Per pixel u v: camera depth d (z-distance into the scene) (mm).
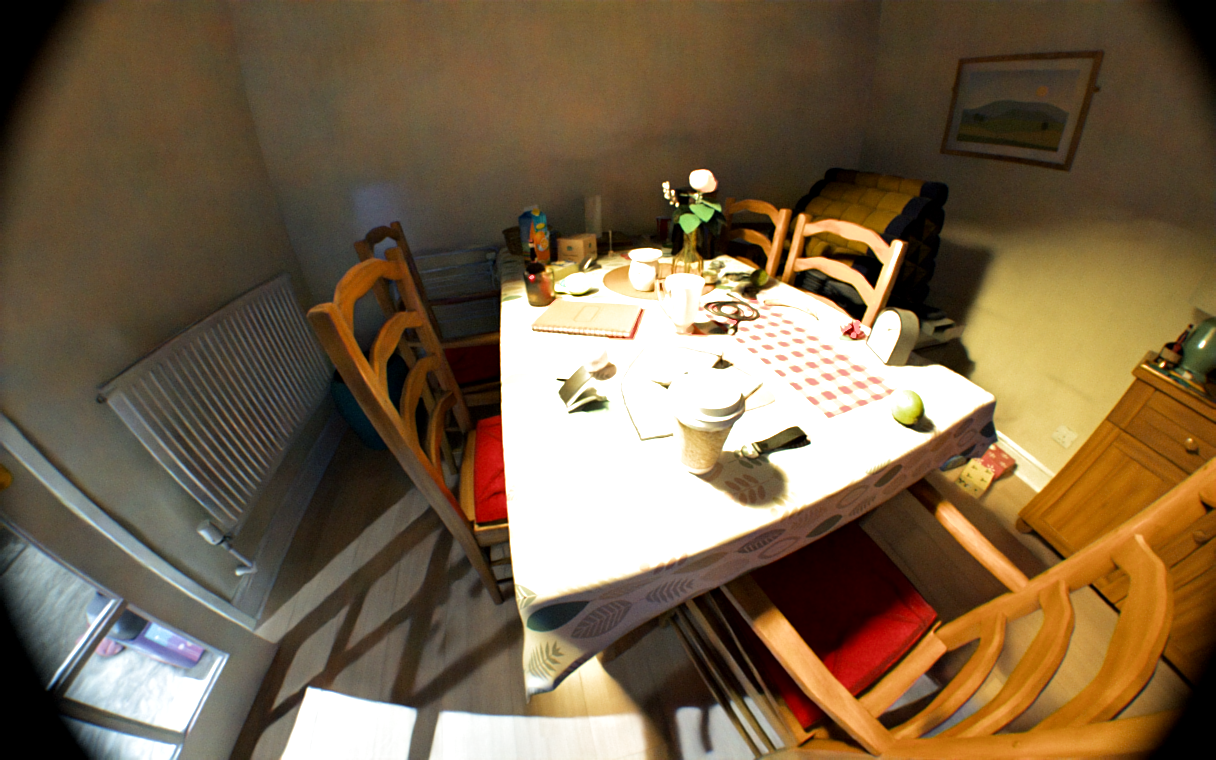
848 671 403
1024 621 666
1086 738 79
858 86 1541
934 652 415
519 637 825
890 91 1457
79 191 375
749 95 1471
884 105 1522
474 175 1382
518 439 483
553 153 1424
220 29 695
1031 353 1084
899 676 399
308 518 1088
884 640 431
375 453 1420
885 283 767
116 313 493
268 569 851
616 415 530
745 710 503
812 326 792
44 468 289
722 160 1629
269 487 975
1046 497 818
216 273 841
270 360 1018
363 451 1426
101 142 406
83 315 408
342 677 660
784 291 995
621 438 487
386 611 844
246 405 879
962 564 880
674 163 1583
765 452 450
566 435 492
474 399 1169
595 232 1477
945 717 239
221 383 784
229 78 794
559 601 302
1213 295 383
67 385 364
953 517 451
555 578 311
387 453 1425
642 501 394
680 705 676
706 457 400
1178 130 428
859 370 621
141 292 565
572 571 318
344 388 1242
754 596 397
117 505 436
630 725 640
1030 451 1104
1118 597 541
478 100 1221
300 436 1214
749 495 393
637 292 975
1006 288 1158
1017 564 824
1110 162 656
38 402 300
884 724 562
